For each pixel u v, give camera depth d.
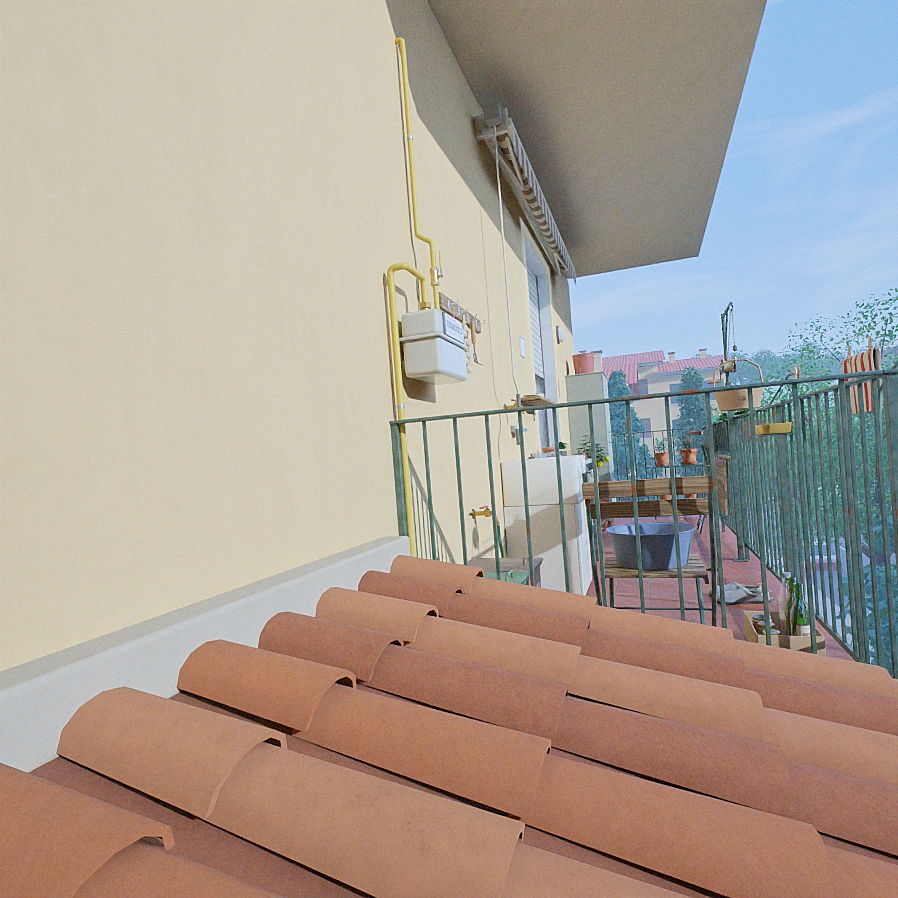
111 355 0.963
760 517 1.624
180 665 0.929
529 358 4.538
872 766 0.959
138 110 1.053
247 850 0.633
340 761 0.812
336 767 0.712
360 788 0.667
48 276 0.869
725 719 1.028
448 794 0.777
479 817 0.641
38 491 0.832
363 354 1.835
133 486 0.985
